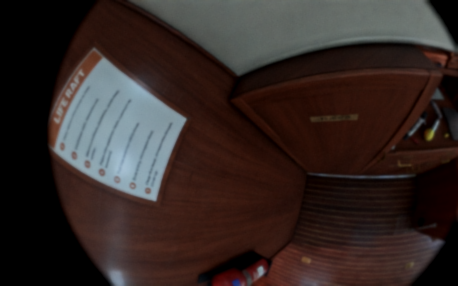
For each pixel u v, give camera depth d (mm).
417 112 127
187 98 254
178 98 234
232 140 381
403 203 486
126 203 113
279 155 662
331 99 237
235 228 359
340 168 760
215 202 308
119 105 117
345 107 242
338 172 900
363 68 150
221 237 301
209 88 307
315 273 591
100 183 72
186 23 175
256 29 207
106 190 80
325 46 214
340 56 191
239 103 343
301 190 1089
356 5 89
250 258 350
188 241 207
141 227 122
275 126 432
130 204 120
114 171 104
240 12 164
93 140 70
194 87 268
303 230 956
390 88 135
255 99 308
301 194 1100
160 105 194
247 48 268
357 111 236
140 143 158
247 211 423
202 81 287
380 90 157
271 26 195
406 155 298
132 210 119
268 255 557
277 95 273
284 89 249
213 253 258
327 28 167
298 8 141
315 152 575
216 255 265
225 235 316
